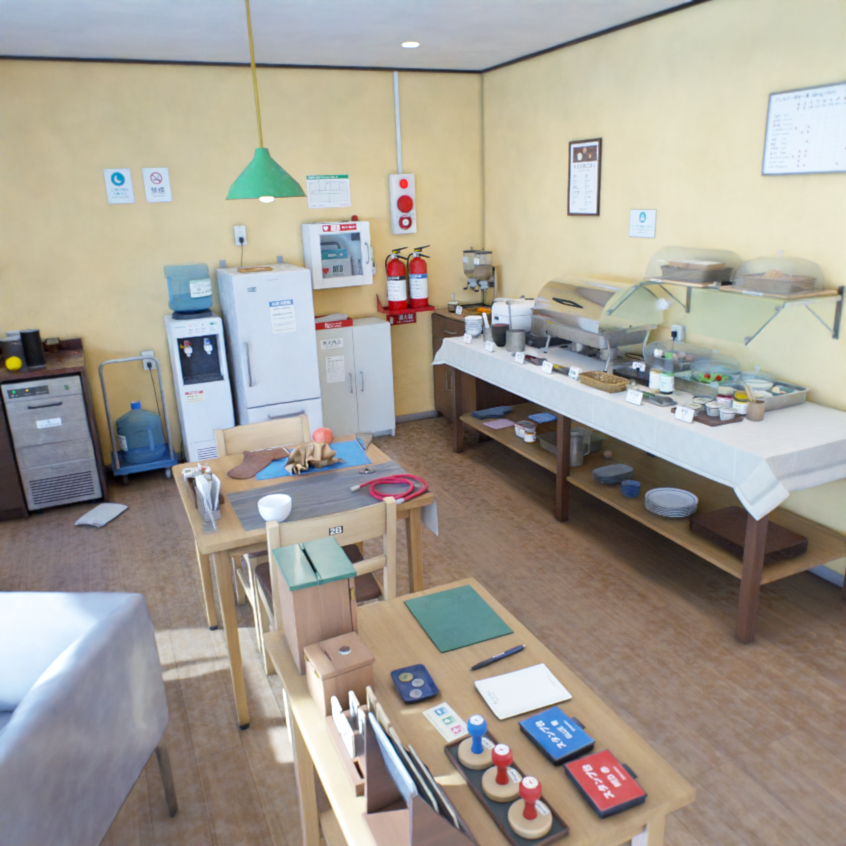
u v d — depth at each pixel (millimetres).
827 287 3010
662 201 3784
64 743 1544
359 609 1672
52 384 4038
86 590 3379
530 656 1482
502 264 5355
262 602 2639
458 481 4470
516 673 1421
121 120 4341
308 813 1696
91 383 4658
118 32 3574
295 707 1361
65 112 4214
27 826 1418
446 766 1208
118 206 4455
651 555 3498
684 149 3592
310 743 1271
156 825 2095
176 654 2878
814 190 2993
